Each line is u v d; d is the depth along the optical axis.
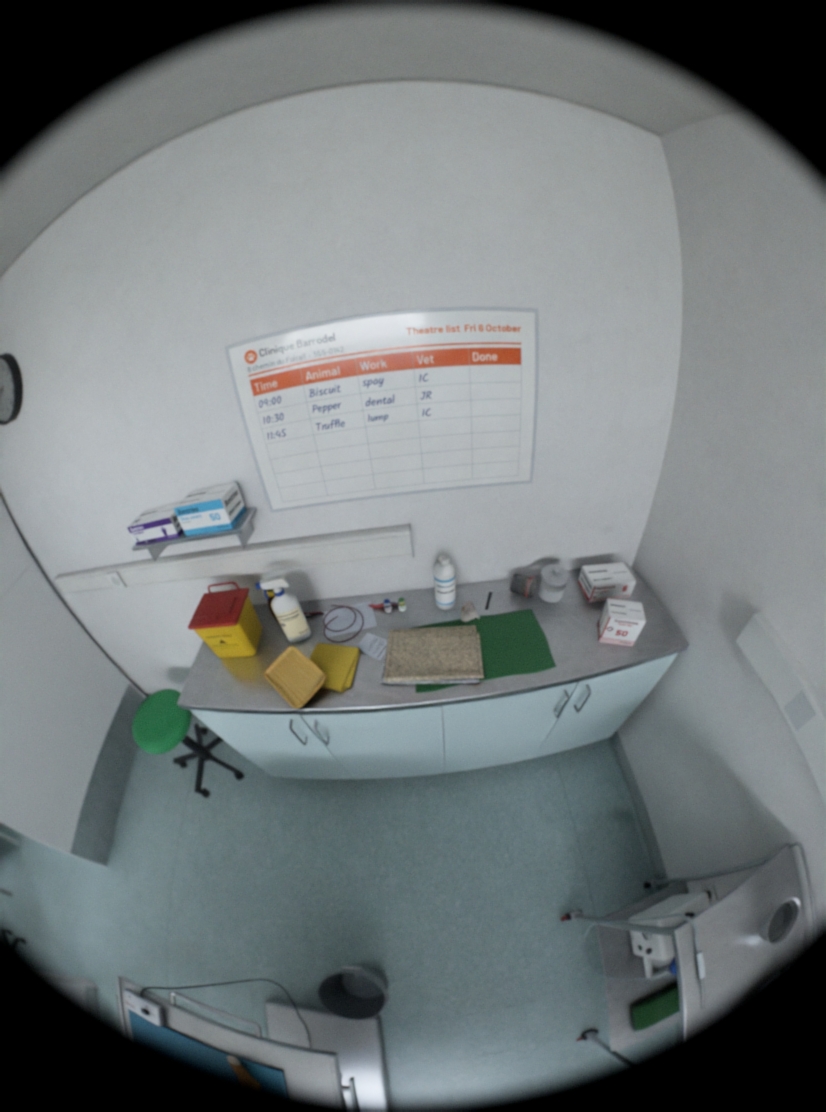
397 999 0.463
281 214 0.485
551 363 0.764
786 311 0.269
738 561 0.651
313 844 1.121
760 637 0.531
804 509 0.401
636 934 0.397
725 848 0.445
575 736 1.197
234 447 0.855
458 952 0.660
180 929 0.599
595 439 0.899
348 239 0.553
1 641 0.698
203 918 0.696
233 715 0.899
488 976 0.534
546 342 0.729
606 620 0.877
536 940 0.647
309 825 1.202
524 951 0.613
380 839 1.147
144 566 1.025
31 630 0.902
